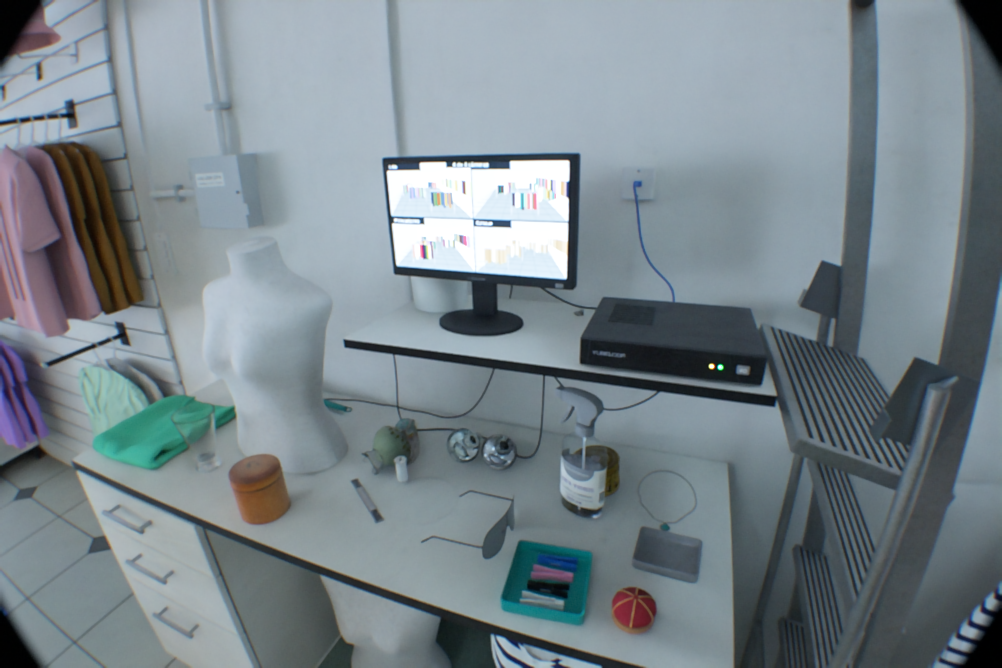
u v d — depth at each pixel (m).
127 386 1.615
